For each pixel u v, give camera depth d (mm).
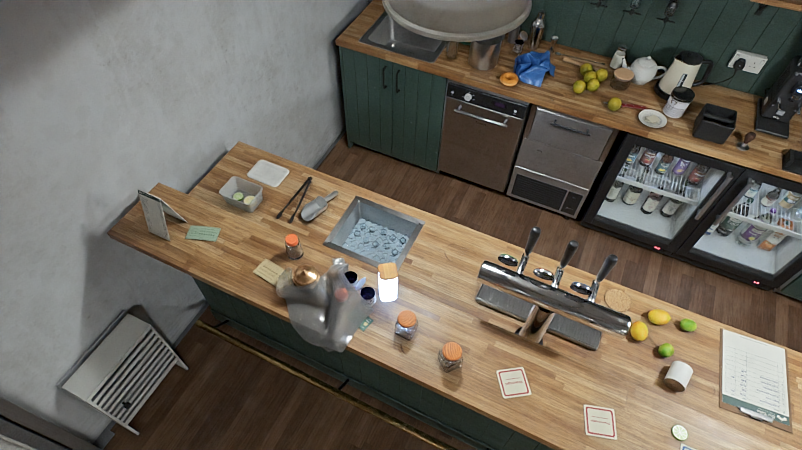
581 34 2927
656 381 1812
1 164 1632
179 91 2215
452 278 2062
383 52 2979
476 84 2835
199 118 2392
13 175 1680
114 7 1788
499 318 1956
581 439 1541
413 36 3259
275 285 1854
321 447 2542
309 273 1781
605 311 1565
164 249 1951
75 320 2149
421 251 2141
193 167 2475
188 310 2880
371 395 2678
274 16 2624
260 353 2617
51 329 2050
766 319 2971
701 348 1887
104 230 2114
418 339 1732
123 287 2340
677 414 1587
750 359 1858
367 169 3674
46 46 1624
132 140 2071
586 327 1931
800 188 2452
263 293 1837
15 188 1701
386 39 3303
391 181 3605
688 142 2535
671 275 3146
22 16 1529
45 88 1670
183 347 2857
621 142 2802
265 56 2675
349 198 2314
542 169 3130
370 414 2639
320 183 2368
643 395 1621
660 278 3133
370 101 3331
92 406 2286
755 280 2988
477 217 3413
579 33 2928
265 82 2758
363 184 3587
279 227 2214
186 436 2573
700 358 1864
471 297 2011
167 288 2633
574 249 1565
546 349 1712
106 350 2266
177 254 1937
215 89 2419
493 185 3397
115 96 1919
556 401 1609
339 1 3164
